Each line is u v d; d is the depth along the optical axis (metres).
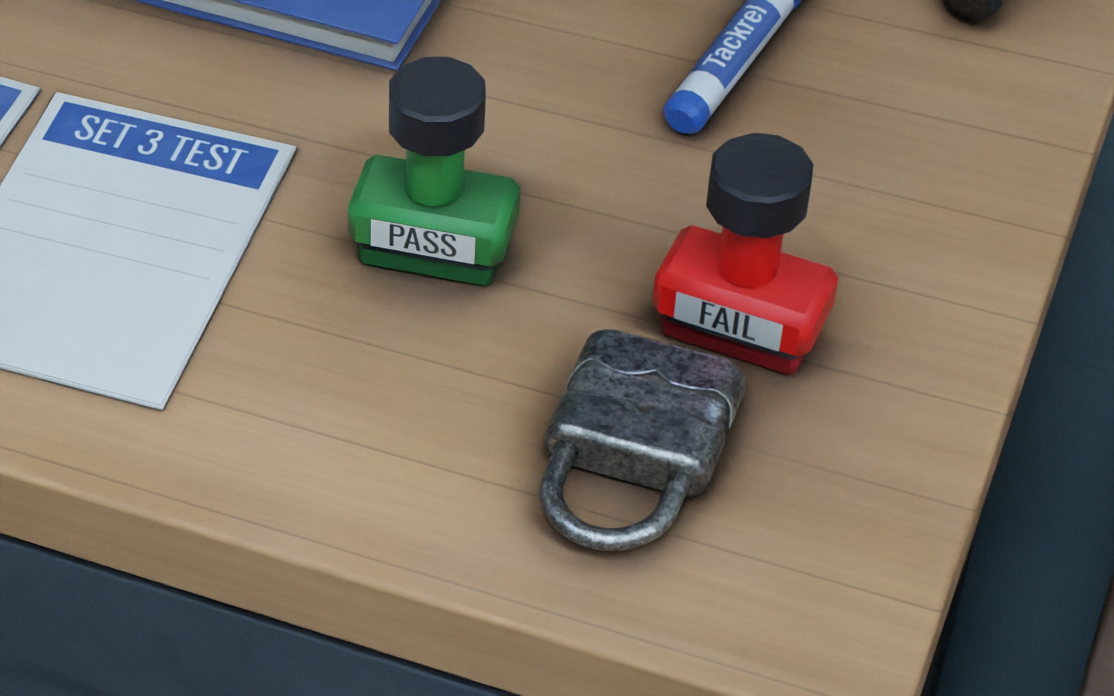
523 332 1.109
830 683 0.993
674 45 1.207
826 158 1.157
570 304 1.117
